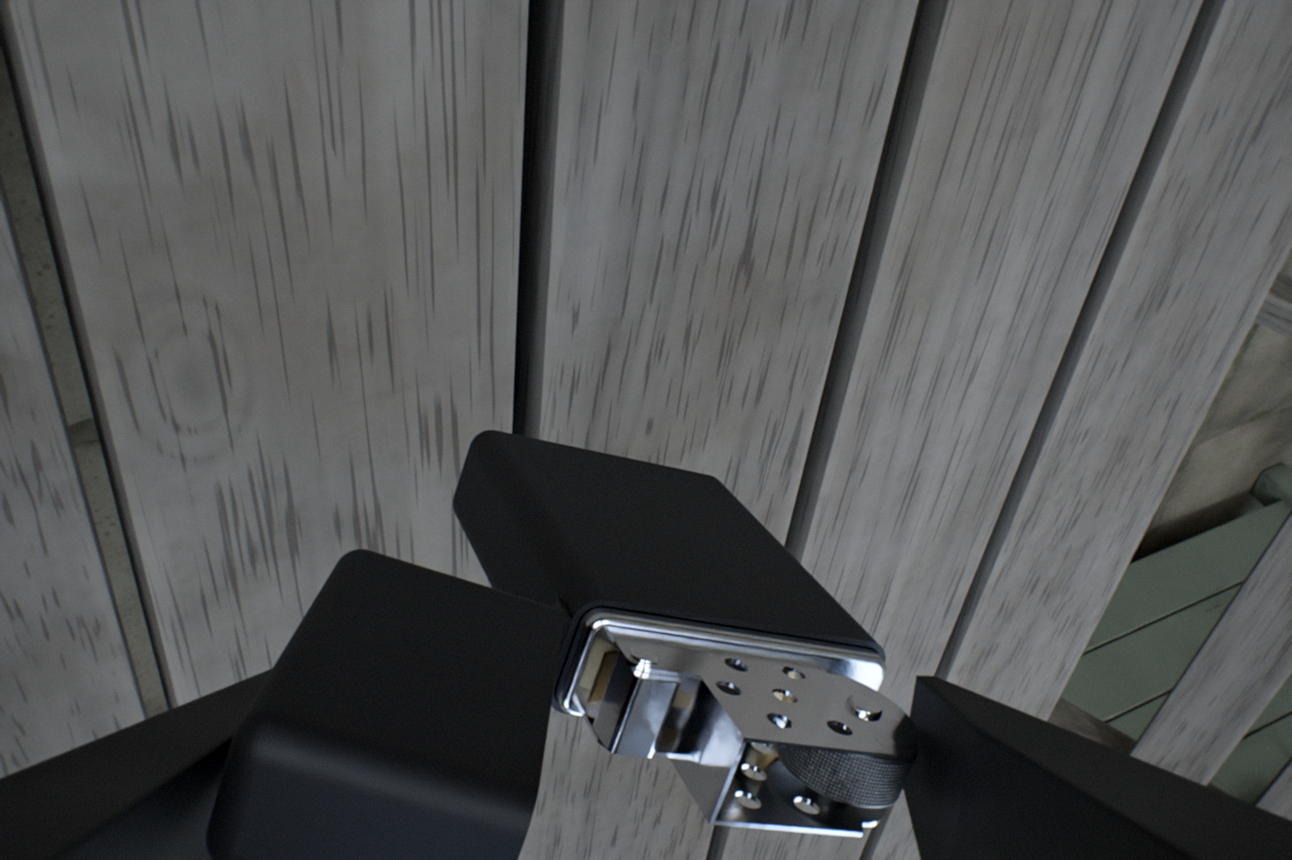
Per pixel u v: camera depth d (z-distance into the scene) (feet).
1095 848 0.257
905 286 0.959
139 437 0.714
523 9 0.659
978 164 0.909
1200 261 1.135
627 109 0.735
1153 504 1.418
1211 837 0.236
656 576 0.377
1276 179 1.108
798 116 0.801
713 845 1.494
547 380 0.848
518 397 0.889
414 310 0.750
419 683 0.274
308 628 0.283
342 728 0.249
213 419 0.731
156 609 0.808
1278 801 3.100
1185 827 0.241
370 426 0.791
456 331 0.775
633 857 1.372
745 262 0.863
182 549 0.783
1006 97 0.878
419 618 0.303
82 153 0.596
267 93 0.621
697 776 0.327
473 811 0.246
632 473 0.463
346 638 0.282
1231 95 0.997
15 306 0.631
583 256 0.791
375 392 0.776
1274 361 7.104
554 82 0.708
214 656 0.857
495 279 0.764
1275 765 6.493
